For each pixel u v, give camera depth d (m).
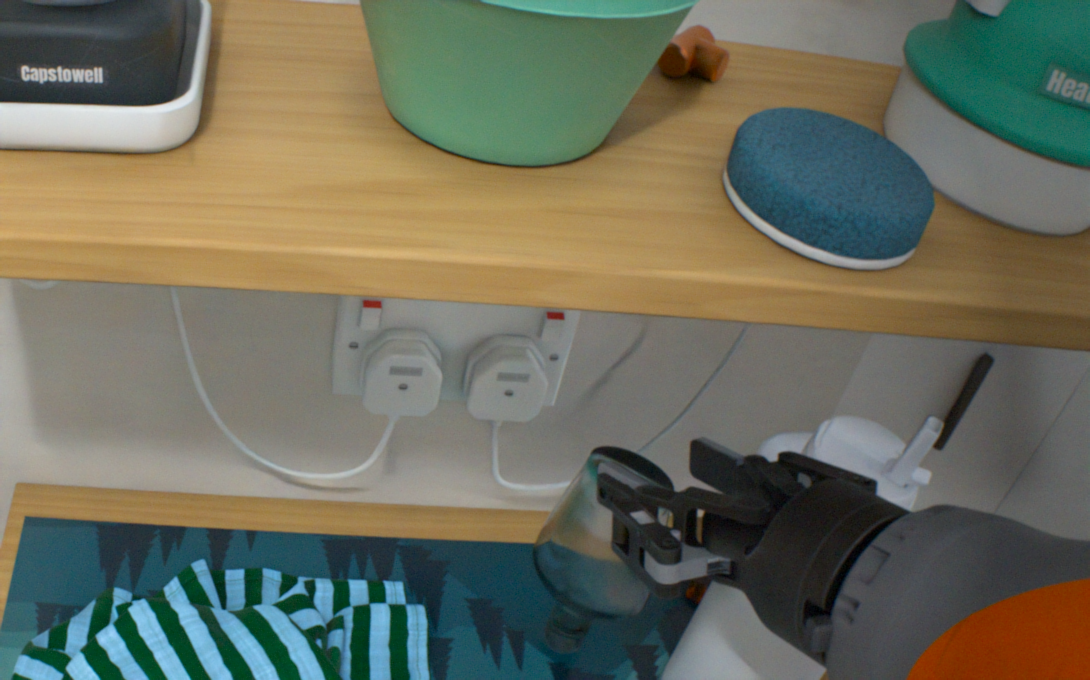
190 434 0.809
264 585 0.779
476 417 0.703
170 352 0.757
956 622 0.343
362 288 0.415
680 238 0.418
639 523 0.498
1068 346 0.413
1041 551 0.340
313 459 0.822
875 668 0.374
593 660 0.749
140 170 0.436
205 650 0.690
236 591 0.780
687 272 0.403
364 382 0.693
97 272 0.415
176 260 0.410
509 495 0.840
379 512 0.841
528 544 0.821
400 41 0.419
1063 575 0.321
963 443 0.787
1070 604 0.308
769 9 0.563
